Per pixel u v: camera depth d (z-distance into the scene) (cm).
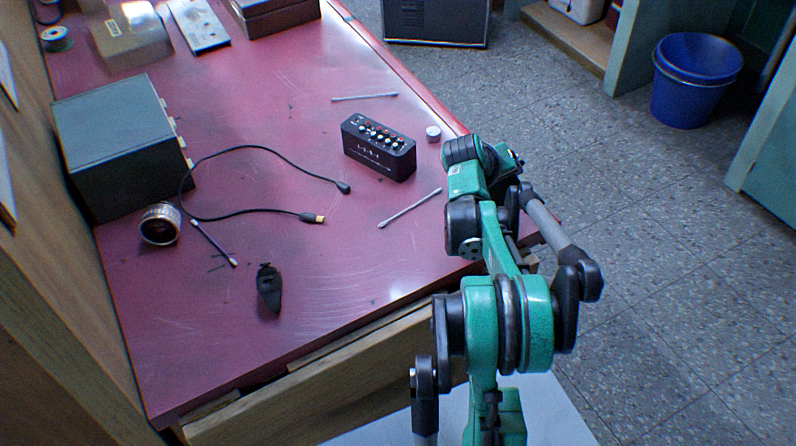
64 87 113.7
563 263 38.5
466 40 261.9
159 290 81.8
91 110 91.3
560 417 74.9
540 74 251.8
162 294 81.3
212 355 75.0
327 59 116.1
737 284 179.7
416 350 84.4
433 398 36.7
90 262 78.1
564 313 35.9
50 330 53.7
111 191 87.2
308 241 86.5
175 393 71.8
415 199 91.0
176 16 126.0
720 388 158.5
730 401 156.1
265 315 78.5
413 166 93.8
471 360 36.3
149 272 83.9
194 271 83.7
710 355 164.9
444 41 264.0
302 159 97.8
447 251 56.7
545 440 73.1
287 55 117.5
